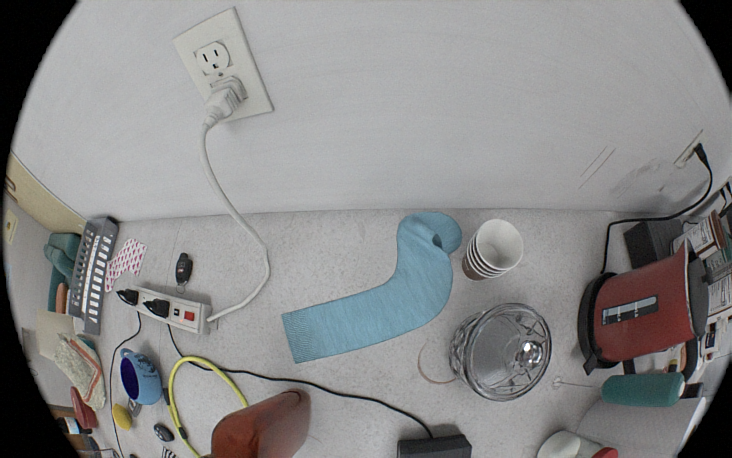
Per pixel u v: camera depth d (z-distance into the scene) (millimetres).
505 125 212
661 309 117
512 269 325
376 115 213
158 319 271
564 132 203
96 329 248
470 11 110
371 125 225
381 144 250
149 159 226
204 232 376
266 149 248
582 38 97
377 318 305
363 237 359
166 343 280
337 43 142
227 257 353
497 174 289
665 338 101
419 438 227
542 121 196
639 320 151
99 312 277
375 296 318
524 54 133
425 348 286
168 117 174
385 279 330
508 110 193
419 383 265
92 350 216
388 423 241
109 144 170
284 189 326
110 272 332
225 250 358
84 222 405
